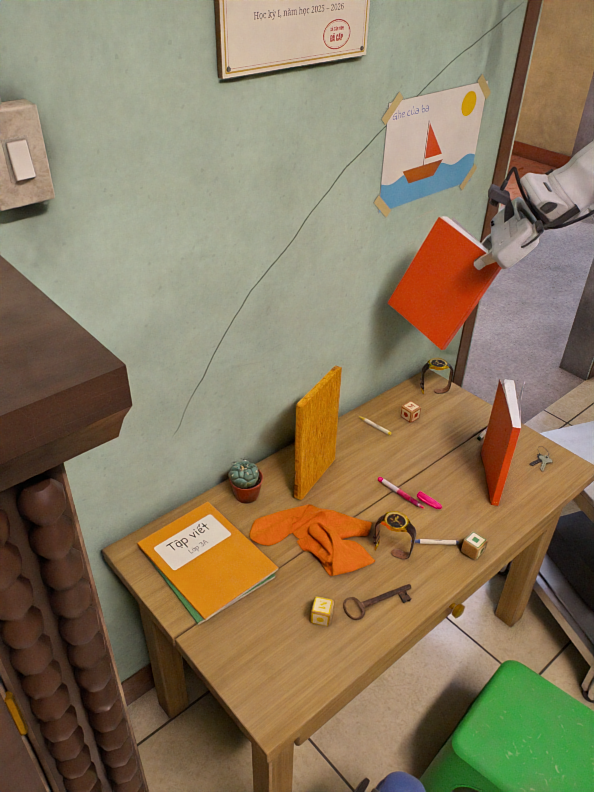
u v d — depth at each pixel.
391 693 1.647
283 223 1.204
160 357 1.162
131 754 0.680
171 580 1.208
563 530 1.745
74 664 0.563
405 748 1.543
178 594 1.193
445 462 1.490
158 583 1.219
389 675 1.684
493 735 1.303
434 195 1.460
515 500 1.402
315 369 1.475
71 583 0.497
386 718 1.598
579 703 1.357
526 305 3.189
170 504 1.367
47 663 0.525
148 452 1.254
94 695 0.598
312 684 1.072
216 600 1.176
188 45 0.927
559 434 1.656
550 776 1.245
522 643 1.763
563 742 1.295
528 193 1.128
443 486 1.431
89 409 0.388
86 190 0.929
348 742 1.551
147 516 1.338
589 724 1.324
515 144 4.930
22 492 0.448
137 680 1.584
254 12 0.955
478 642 1.763
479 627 1.798
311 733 1.142
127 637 1.485
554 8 4.357
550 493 1.420
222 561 1.243
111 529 1.286
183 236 1.074
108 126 0.907
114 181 0.950
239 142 1.059
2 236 0.883
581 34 4.294
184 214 1.055
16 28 0.779
